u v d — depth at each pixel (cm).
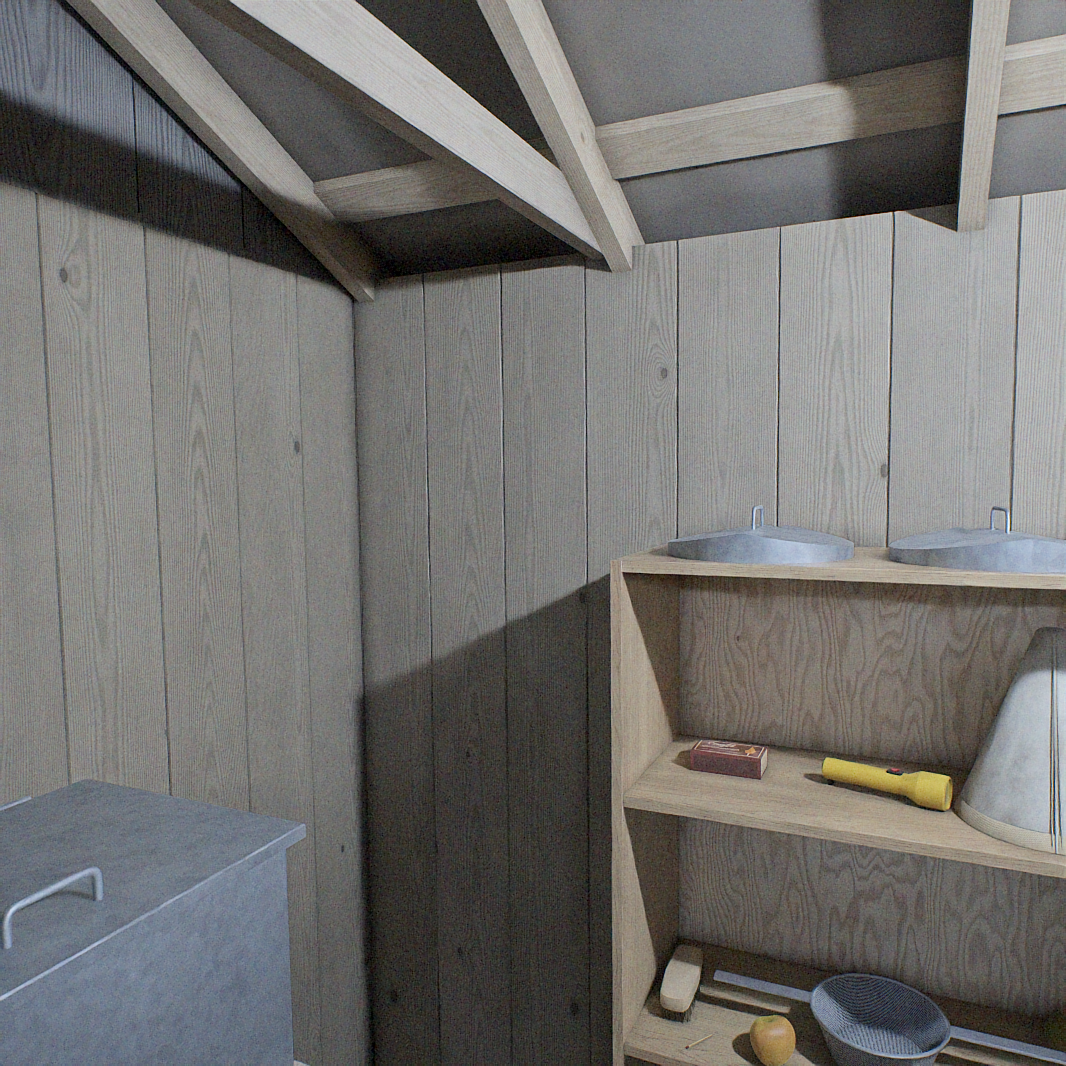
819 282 150.4
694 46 126.9
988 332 139.9
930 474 145.2
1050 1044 131.2
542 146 149.2
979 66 111.4
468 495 183.8
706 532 162.4
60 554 128.6
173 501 147.8
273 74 145.4
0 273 119.3
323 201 172.7
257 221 164.8
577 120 137.5
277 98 150.5
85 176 131.0
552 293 172.1
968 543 116.5
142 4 132.7
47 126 125.2
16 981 75.6
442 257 187.3
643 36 126.7
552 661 178.4
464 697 188.2
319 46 85.2
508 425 178.6
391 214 173.2
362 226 181.4
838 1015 141.7
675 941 167.4
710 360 159.6
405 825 197.7
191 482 151.4
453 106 109.4
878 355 147.3
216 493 156.8
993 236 138.6
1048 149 134.1
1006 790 118.2
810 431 153.0
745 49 126.0
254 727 167.1
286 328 173.0
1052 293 135.7
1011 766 118.6
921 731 147.9
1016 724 119.7
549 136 135.2
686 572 127.8
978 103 116.8
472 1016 193.7
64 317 128.3
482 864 189.5
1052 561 110.2
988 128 120.4
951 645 144.9
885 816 125.5
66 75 127.7
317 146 160.4
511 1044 190.1
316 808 185.0
